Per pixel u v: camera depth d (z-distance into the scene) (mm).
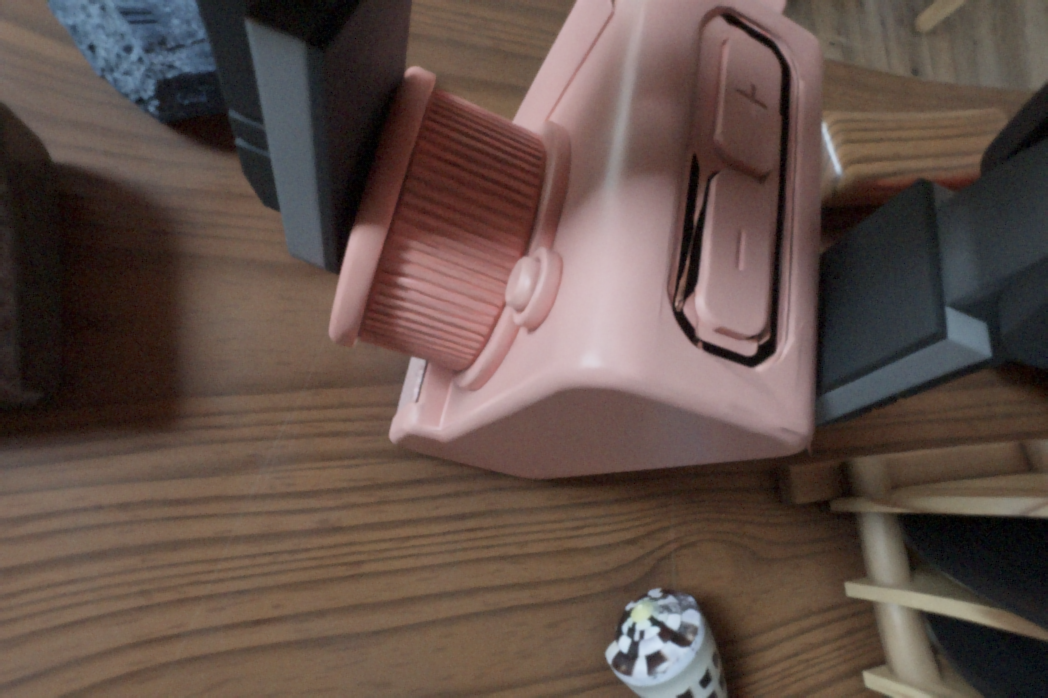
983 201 55
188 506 114
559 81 88
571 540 144
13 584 103
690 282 58
